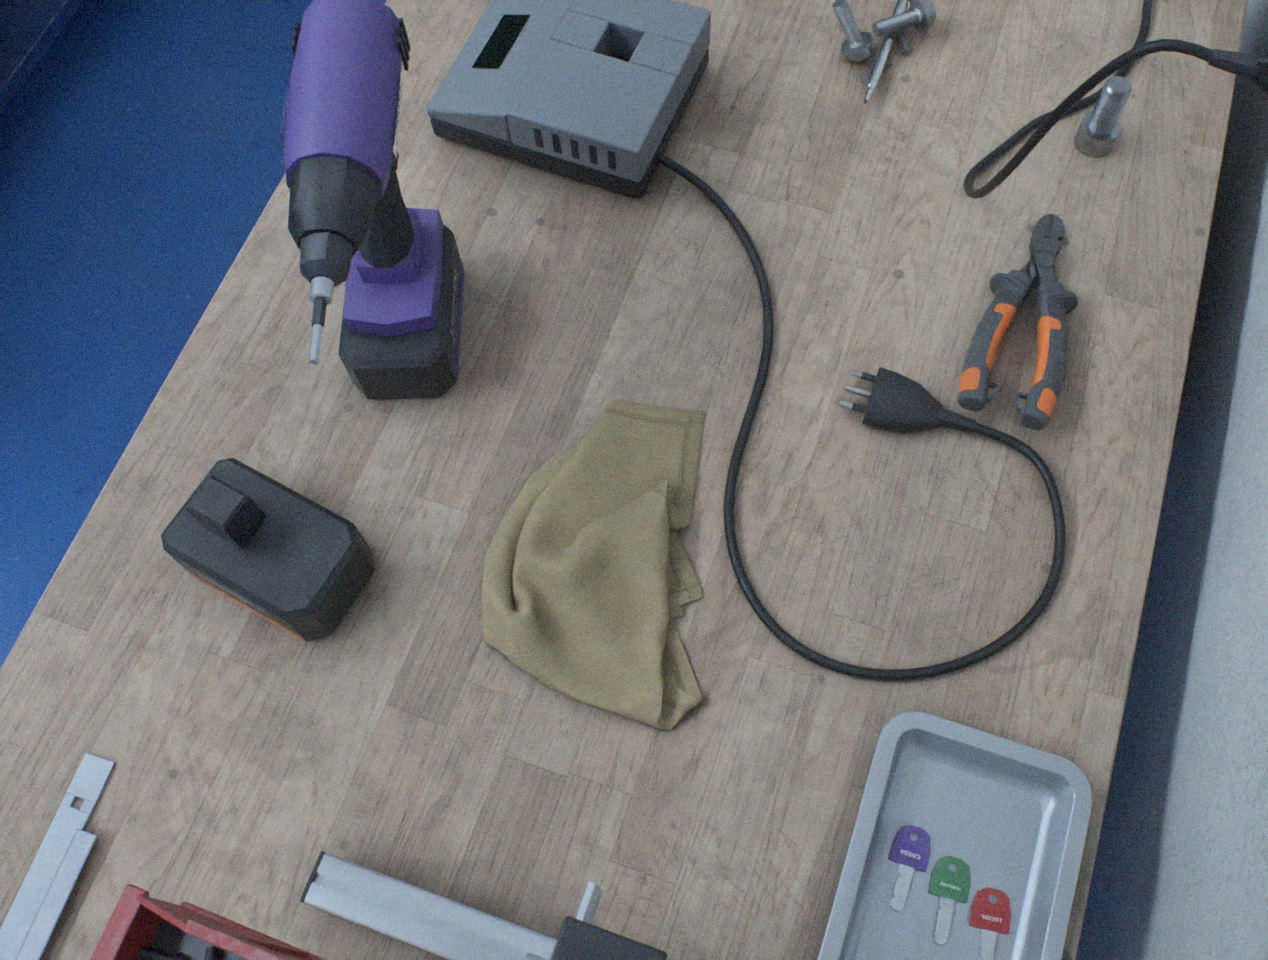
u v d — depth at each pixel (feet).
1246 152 3.479
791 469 2.702
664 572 2.554
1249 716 2.213
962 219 2.973
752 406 2.747
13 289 6.554
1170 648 2.817
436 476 2.725
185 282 6.531
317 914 2.336
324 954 2.304
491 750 2.460
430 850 2.380
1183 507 3.062
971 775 2.395
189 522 2.513
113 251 6.636
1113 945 2.568
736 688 2.497
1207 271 3.536
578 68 2.955
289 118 2.240
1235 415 2.853
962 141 3.075
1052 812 2.351
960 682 2.485
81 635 2.594
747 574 2.601
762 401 2.777
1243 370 2.895
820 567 2.602
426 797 2.424
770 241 2.964
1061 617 2.536
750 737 2.453
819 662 2.494
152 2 7.432
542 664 2.464
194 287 6.515
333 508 2.701
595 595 2.528
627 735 2.464
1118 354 2.798
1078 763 2.406
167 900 2.356
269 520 2.508
